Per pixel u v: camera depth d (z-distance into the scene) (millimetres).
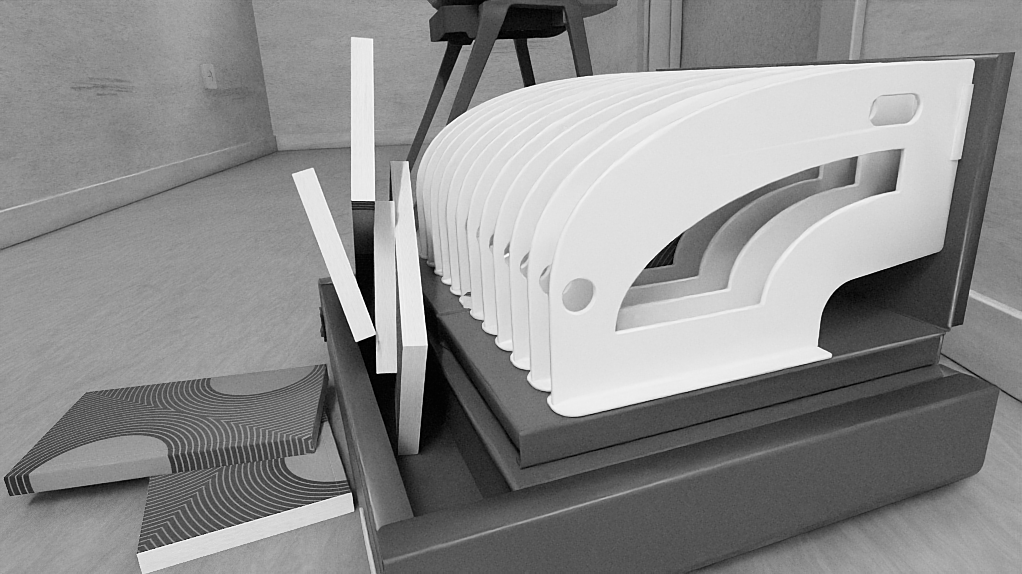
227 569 381
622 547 318
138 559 377
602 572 318
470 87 1139
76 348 726
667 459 334
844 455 357
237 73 2466
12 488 434
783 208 438
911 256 406
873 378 407
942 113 381
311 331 744
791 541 383
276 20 2694
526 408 347
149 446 460
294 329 752
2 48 1265
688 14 1579
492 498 309
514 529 291
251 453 460
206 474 450
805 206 405
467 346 431
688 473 322
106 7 1625
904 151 380
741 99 330
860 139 365
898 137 374
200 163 2079
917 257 409
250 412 502
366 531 335
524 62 1607
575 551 308
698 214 341
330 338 521
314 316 792
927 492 421
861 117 360
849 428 355
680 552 334
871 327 432
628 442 354
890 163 419
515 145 456
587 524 306
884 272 460
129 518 431
